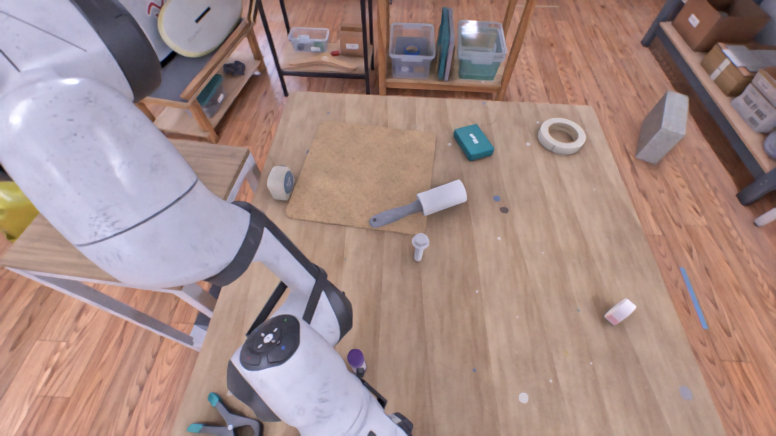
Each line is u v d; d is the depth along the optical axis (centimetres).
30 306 149.6
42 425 125.6
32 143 22.5
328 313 45.7
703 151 209.6
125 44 30.2
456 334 62.5
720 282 161.9
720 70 211.5
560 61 259.5
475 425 54.8
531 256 71.6
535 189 81.5
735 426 129.5
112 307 91.5
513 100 233.0
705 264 167.0
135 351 140.2
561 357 60.7
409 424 46.8
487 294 66.9
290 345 34.0
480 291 67.2
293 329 35.5
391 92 235.3
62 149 23.1
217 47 199.7
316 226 74.7
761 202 188.7
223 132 210.9
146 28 174.8
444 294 66.7
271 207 77.2
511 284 68.1
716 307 155.1
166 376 135.3
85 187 24.2
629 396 57.5
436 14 294.7
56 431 124.6
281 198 77.1
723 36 225.0
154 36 179.9
